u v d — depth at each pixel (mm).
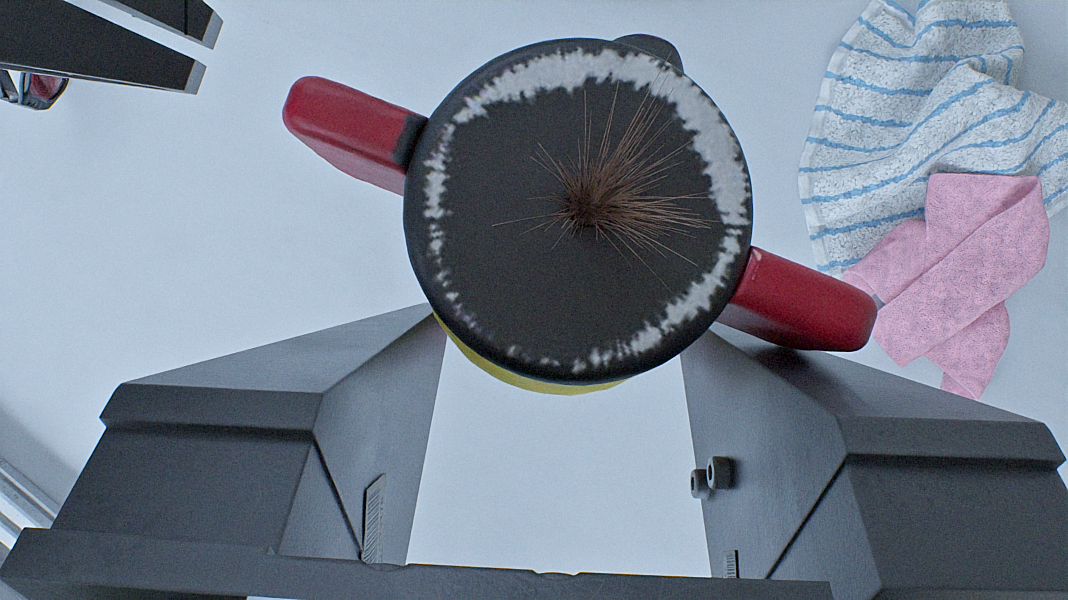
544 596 60
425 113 476
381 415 106
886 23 467
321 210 480
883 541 68
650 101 94
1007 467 74
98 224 482
